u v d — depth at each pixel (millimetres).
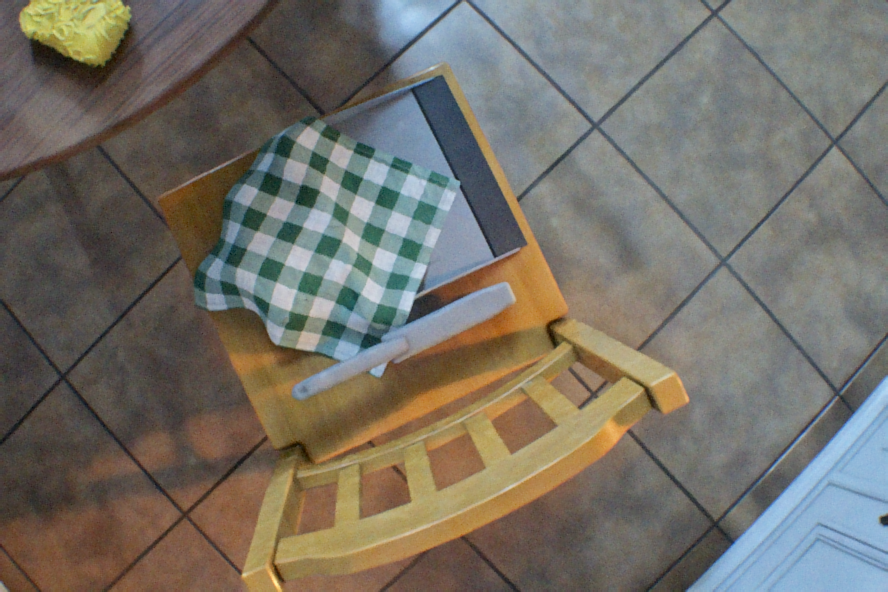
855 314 1639
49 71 903
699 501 1621
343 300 1147
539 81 1662
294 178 1149
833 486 1441
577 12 1669
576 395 1632
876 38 1669
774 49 1666
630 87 1662
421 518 782
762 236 1647
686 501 1621
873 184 1653
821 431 1627
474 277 1192
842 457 1497
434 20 1670
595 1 1671
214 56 906
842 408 1630
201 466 1626
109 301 1641
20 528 1618
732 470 1624
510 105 1660
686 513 1620
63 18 875
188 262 1193
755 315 1639
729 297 1641
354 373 1115
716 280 1643
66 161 1655
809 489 1497
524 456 815
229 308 1188
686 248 1646
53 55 904
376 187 1192
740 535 1618
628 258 1645
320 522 1620
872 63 1666
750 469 1624
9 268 1645
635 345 1636
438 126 1196
